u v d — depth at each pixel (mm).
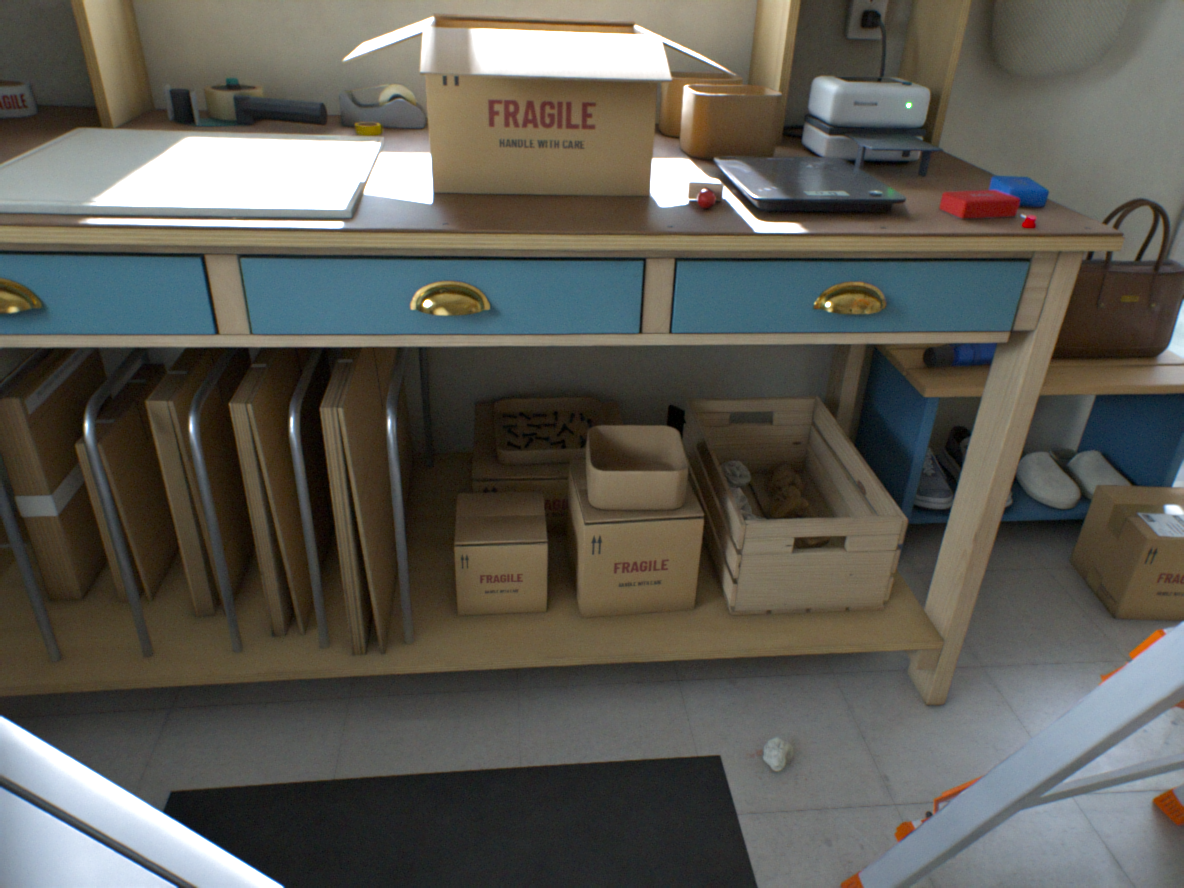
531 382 2100
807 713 1652
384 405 1676
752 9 1761
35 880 469
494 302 1197
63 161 1267
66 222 1059
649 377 2128
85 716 1582
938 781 1530
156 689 1642
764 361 2141
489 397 2107
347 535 1391
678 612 1641
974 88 1884
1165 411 2034
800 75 1816
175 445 1415
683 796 1467
